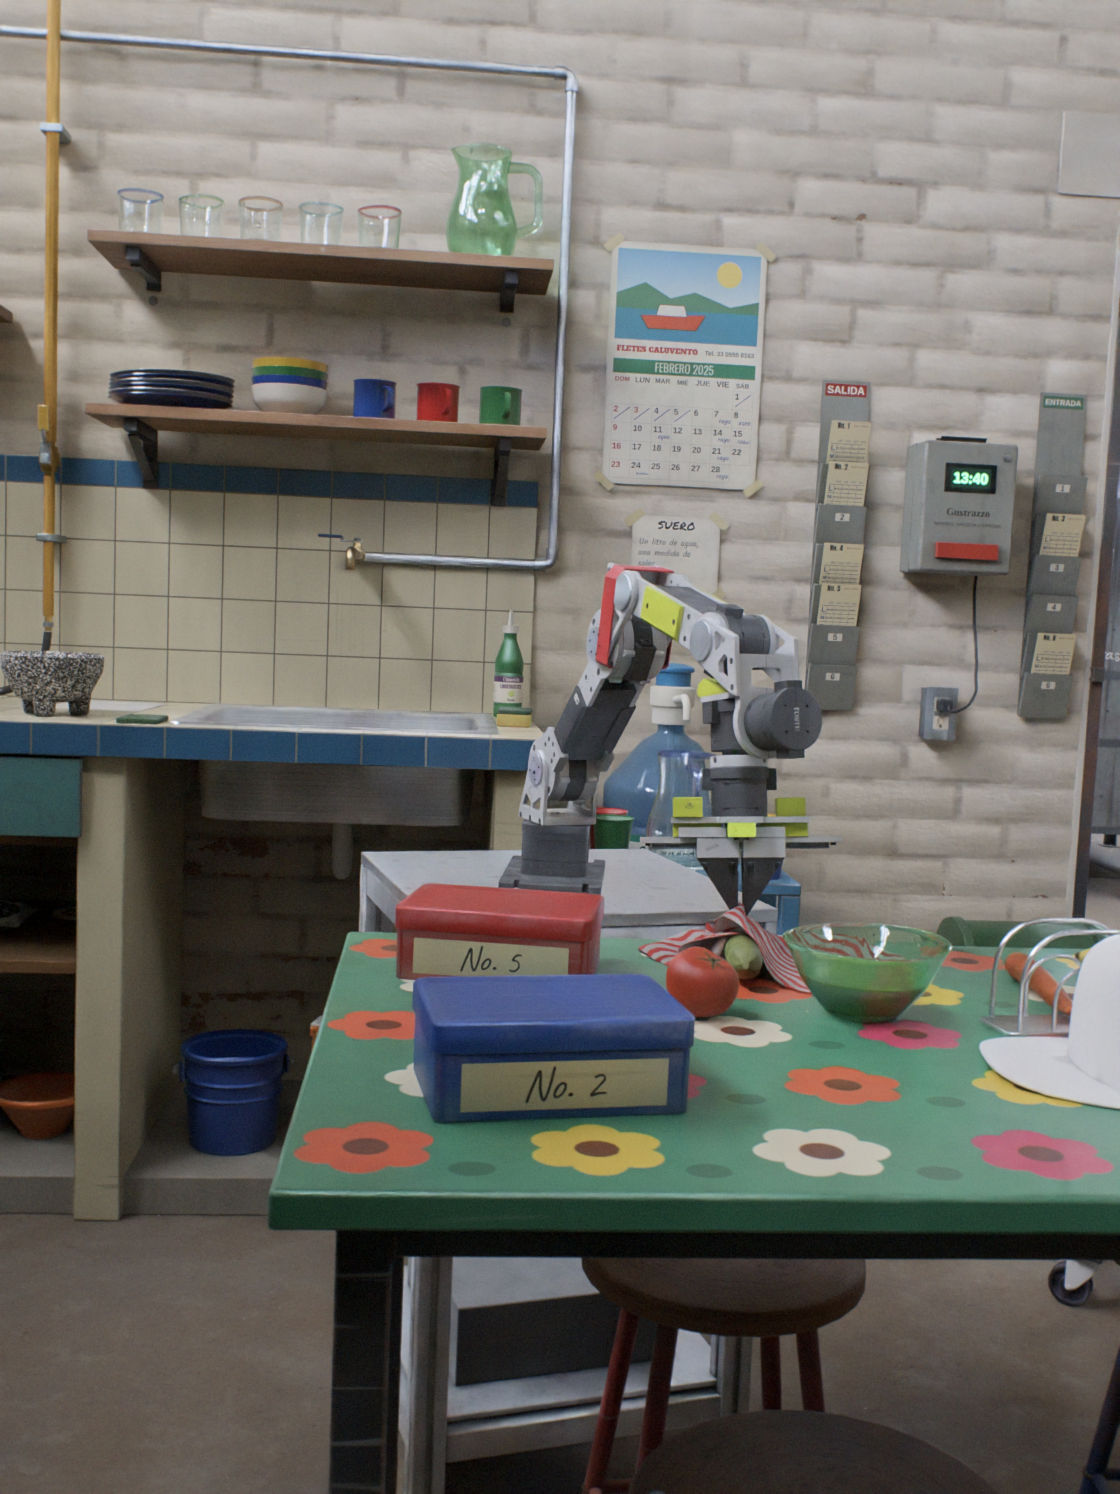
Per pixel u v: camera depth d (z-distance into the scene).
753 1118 1.010
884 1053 1.179
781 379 3.074
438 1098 0.974
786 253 3.048
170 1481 1.796
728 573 3.103
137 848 2.580
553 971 1.328
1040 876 3.224
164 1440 1.883
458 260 2.763
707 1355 1.865
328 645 3.033
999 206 3.071
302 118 2.937
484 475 3.037
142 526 2.978
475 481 3.024
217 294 2.956
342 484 3.002
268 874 3.085
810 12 3.005
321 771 2.566
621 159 3.002
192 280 2.952
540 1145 0.942
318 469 3.008
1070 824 3.224
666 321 3.032
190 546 2.990
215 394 2.784
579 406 3.044
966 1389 2.096
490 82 2.961
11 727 2.412
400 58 2.909
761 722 1.391
